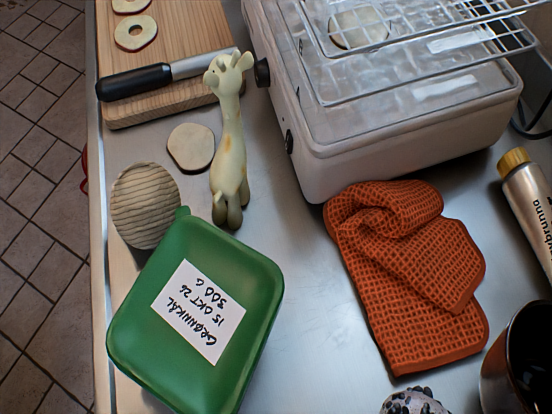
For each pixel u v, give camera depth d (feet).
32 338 4.328
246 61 1.176
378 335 1.247
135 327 1.066
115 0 2.013
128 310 1.084
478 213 1.494
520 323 1.041
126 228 1.288
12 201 5.188
